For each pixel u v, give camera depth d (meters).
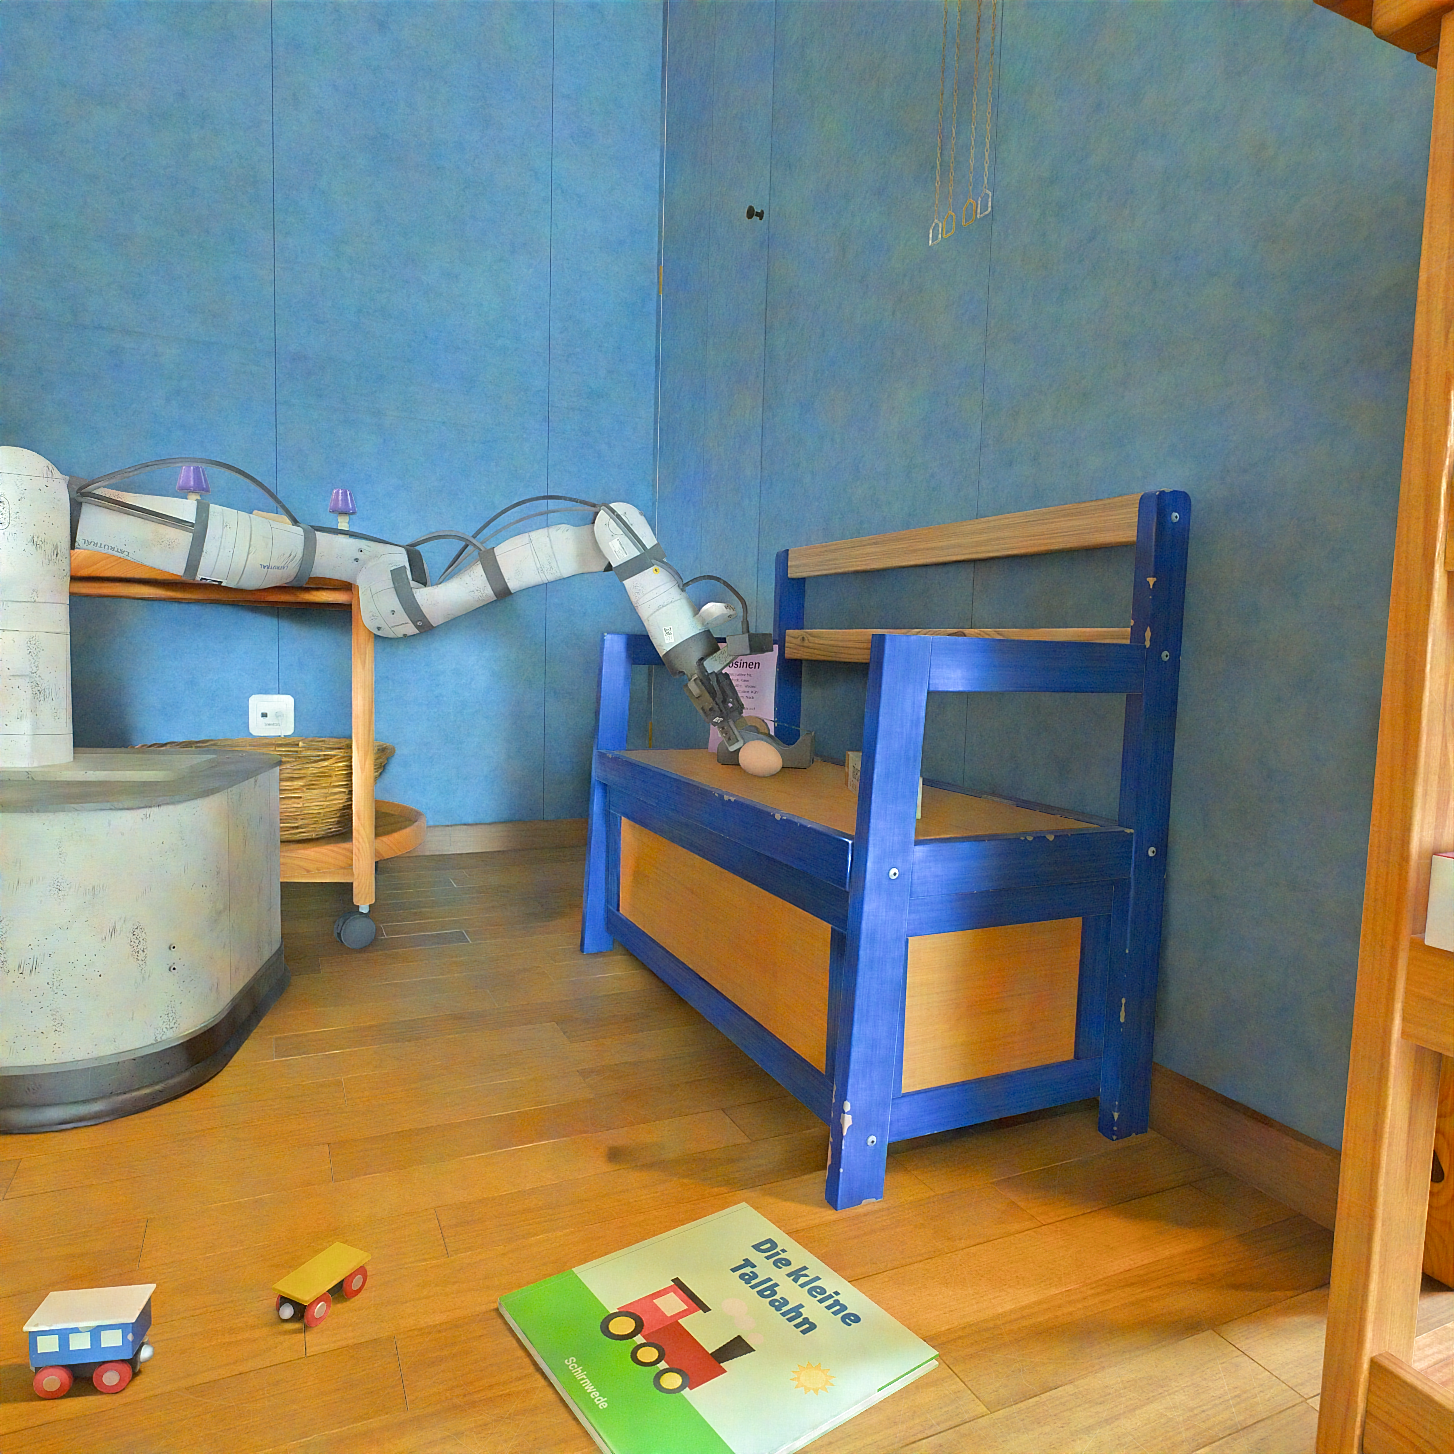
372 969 1.358
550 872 1.958
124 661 1.829
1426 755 0.489
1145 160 0.977
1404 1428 0.501
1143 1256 0.759
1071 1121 0.976
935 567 1.291
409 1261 0.726
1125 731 0.919
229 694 1.909
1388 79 0.766
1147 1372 0.636
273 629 1.931
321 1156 0.868
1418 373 0.486
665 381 2.155
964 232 1.231
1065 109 1.074
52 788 0.962
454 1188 0.824
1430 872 0.500
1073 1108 1.005
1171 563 0.899
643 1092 1.011
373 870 1.454
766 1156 0.891
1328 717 0.815
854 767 1.075
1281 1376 0.636
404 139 1.949
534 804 2.186
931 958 0.859
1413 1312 0.530
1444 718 0.493
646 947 1.296
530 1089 1.010
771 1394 0.595
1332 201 0.807
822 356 1.547
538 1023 1.184
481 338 2.046
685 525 2.061
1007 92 1.157
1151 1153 0.918
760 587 1.749
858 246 1.450
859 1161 0.811
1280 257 0.849
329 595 1.406
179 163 1.794
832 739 1.531
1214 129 0.906
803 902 0.913
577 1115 0.957
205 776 1.072
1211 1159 0.903
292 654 1.949
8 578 1.016
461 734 2.104
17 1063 0.887
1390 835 0.500
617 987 1.317
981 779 1.212
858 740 1.464
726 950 1.081
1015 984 0.903
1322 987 0.822
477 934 1.533
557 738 2.194
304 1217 0.776
